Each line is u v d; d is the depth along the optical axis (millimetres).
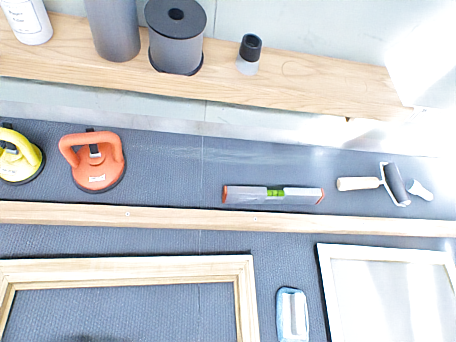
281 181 659
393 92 494
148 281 490
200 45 397
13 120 593
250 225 564
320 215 609
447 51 512
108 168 556
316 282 558
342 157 735
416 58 520
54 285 458
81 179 541
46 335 430
